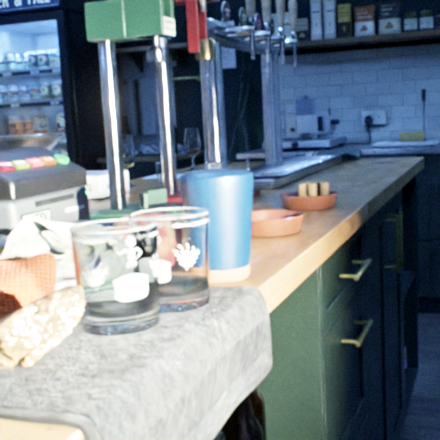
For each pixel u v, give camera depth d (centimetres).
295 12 252.9
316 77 456.8
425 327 373.8
